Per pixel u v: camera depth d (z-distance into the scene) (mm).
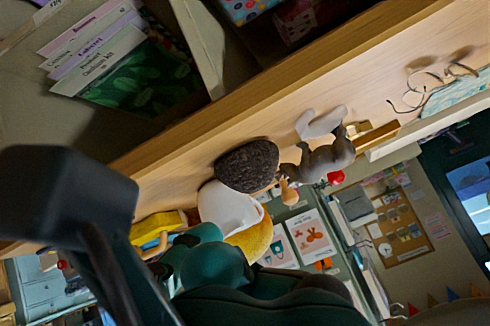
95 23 454
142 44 488
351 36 265
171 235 1028
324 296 94
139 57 499
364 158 1816
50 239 56
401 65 332
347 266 1134
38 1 609
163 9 512
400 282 3878
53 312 2645
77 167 60
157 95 618
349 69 287
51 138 521
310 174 457
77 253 66
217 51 395
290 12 566
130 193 74
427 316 3751
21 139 469
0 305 2382
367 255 4033
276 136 390
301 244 1147
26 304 2498
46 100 549
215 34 436
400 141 778
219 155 369
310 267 1181
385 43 266
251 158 356
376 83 355
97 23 453
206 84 343
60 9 439
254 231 626
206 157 357
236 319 84
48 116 536
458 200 3739
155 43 508
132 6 452
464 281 3657
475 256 3637
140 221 520
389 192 3798
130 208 74
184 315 85
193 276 116
